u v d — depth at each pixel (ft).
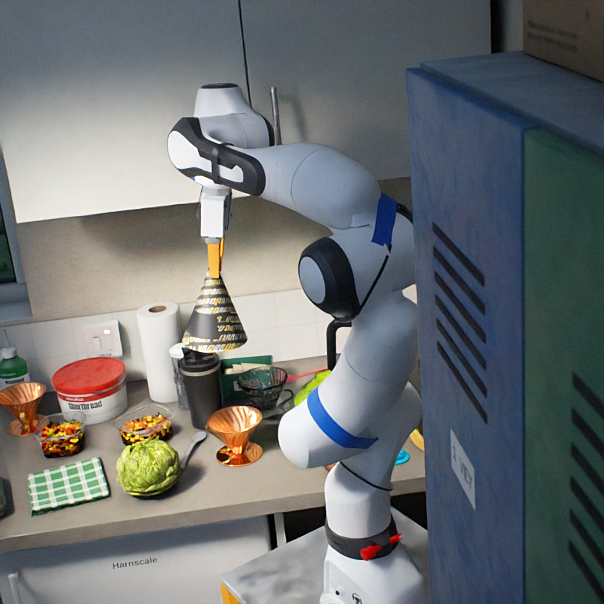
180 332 7.194
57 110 5.959
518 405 1.992
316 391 4.832
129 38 5.859
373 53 6.075
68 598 6.118
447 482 2.798
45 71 5.867
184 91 6.014
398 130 6.275
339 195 4.260
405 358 4.337
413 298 7.784
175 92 6.010
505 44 6.180
